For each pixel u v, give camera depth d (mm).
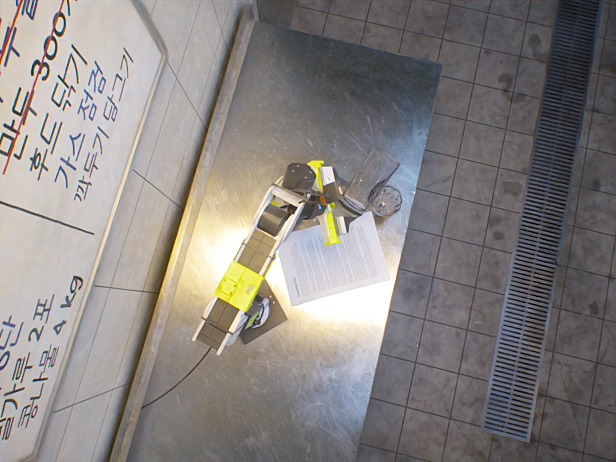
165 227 1274
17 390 756
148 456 1300
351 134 1447
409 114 1457
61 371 875
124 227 1022
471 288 2216
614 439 2107
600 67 2392
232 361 1340
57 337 839
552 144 2327
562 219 2267
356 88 1471
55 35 640
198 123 1332
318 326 1355
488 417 2210
